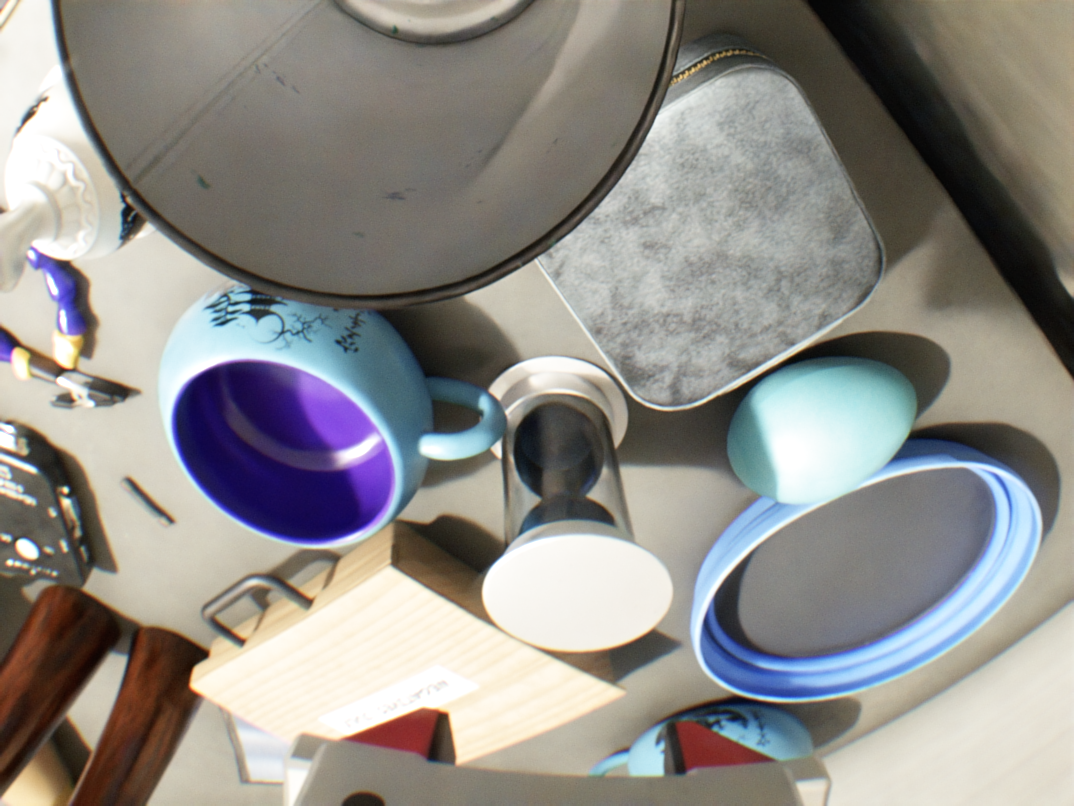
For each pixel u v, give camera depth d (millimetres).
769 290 317
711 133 304
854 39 527
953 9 310
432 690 348
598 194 146
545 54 253
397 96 264
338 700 346
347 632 335
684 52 340
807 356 384
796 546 401
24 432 342
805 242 316
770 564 402
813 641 422
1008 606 448
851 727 458
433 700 350
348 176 197
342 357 299
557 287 308
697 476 389
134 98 153
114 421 348
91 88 138
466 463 373
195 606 374
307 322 302
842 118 365
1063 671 411
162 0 181
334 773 89
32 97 318
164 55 175
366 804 82
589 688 358
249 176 174
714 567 375
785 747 381
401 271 155
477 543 382
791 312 320
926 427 402
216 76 197
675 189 305
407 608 335
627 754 422
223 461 330
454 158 209
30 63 315
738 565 401
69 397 336
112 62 149
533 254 147
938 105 445
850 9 475
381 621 335
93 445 349
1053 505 431
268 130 200
